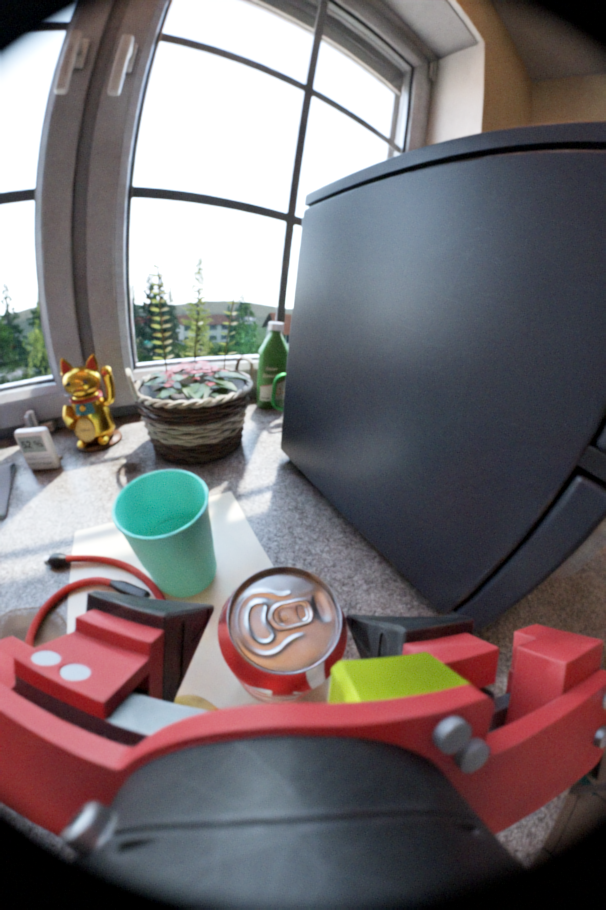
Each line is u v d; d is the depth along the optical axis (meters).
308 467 0.334
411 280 0.157
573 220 0.063
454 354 0.145
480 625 0.147
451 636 0.054
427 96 0.359
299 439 0.340
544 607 0.183
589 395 0.083
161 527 0.208
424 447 0.180
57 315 0.295
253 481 0.346
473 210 0.104
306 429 0.320
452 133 0.393
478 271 0.116
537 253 0.085
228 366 0.550
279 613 0.091
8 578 0.135
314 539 0.269
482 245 0.109
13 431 0.325
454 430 0.156
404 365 0.181
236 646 0.074
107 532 0.223
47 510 0.221
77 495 0.256
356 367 0.225
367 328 0.204
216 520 0.272
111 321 0.359
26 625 0.111
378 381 0.207
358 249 0.188
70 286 0.287
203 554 0.175
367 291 0.193
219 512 0.284
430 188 0.119
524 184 0.074
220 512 0.284
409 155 0.119
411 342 0.171
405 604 0.203
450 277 0.133
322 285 0.239
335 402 0.261
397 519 0.215
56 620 0.128
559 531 0.102
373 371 0.209
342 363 0.240
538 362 0.103
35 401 0.326
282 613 0.091
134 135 0.214
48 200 0.192
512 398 0.120
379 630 0.068
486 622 0.143
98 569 0.183
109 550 0.205
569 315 0.083
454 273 0.129
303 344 0.290
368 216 0.169
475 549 0.152
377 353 0.201
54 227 0.222
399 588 0.219
